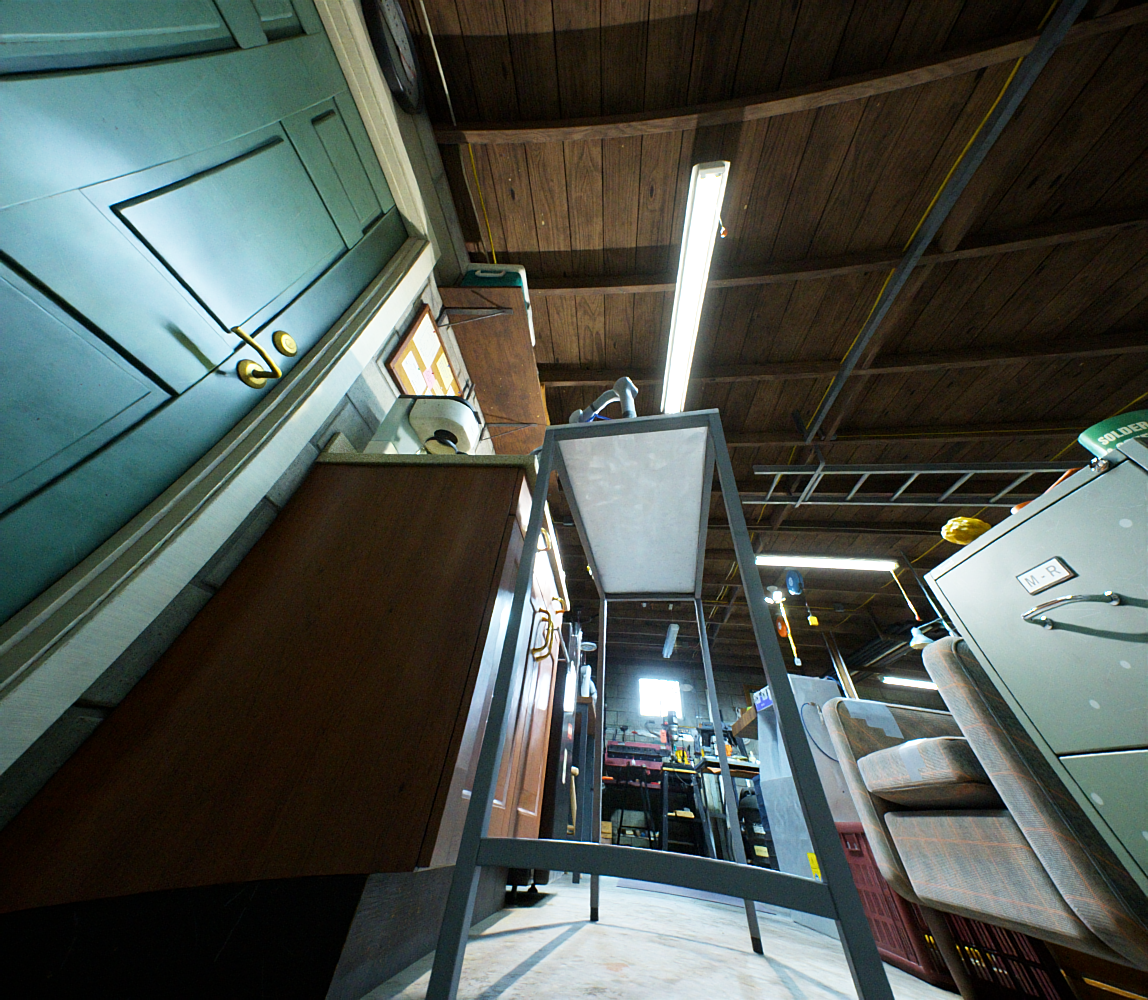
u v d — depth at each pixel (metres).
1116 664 0.750
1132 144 2.050
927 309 2.506
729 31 1.766
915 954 1.341
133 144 0.870
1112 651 0.753
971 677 0.999
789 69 1.830
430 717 0.701
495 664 0.851
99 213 0.811
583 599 5.620
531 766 1.228
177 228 0.916
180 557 0.812
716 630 6.161
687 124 1.829
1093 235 2.149
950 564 1.012
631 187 2.095
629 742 6.649
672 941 1.062
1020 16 1.783
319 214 1.274
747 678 7.427
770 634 0.608
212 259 0.971
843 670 5.517
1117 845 0.785
